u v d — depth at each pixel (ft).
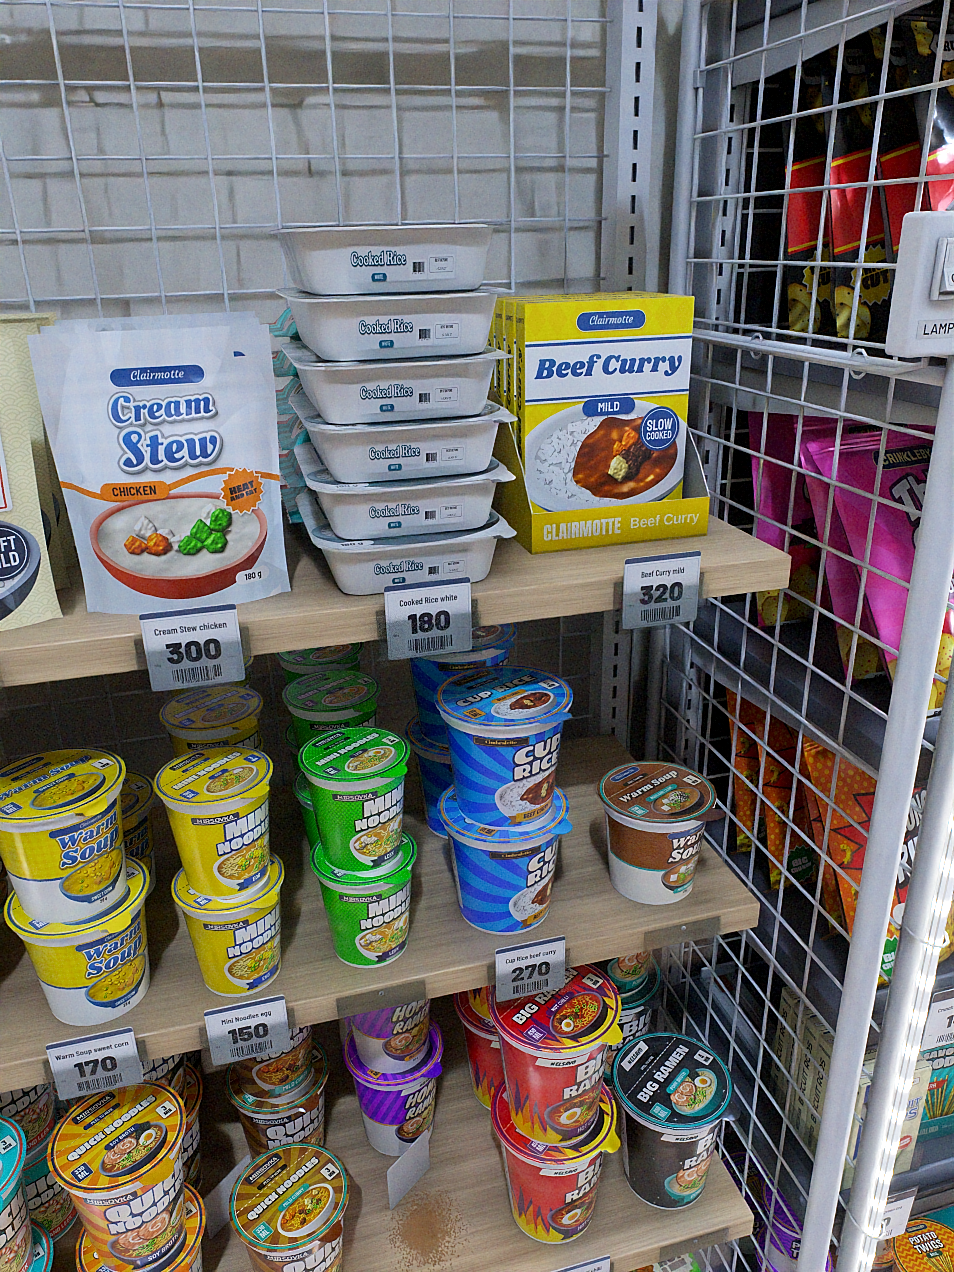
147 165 2.752
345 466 1.877
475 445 1.916
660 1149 2.681
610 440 2.273
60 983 2.109
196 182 2.801
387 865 2.239
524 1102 2.520
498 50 2.884
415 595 1.937
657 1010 4.014
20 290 2.784
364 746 2.213
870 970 2.181
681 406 2.291
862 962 2.179
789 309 2.663
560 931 2.429
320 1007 2.248
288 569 2.164
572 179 3.082
